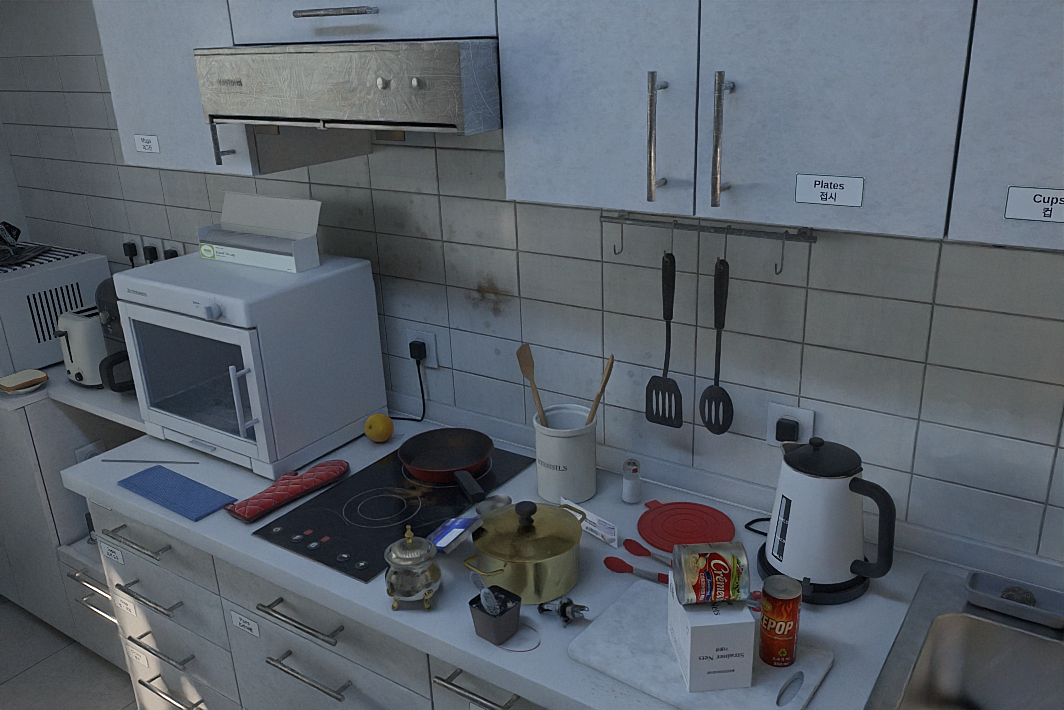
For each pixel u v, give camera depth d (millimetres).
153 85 1799
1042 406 1352
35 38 2579
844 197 1095
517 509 1454
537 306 1842
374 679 1572
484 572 1392
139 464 1959
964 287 1362
